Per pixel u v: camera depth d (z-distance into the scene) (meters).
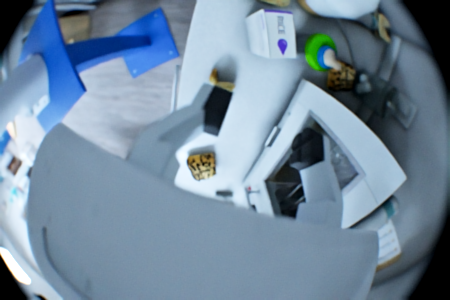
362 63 0.186
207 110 0.050
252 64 0.233
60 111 0.196
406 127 0.119
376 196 0.075
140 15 0.571
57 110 0.190
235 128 0.341
